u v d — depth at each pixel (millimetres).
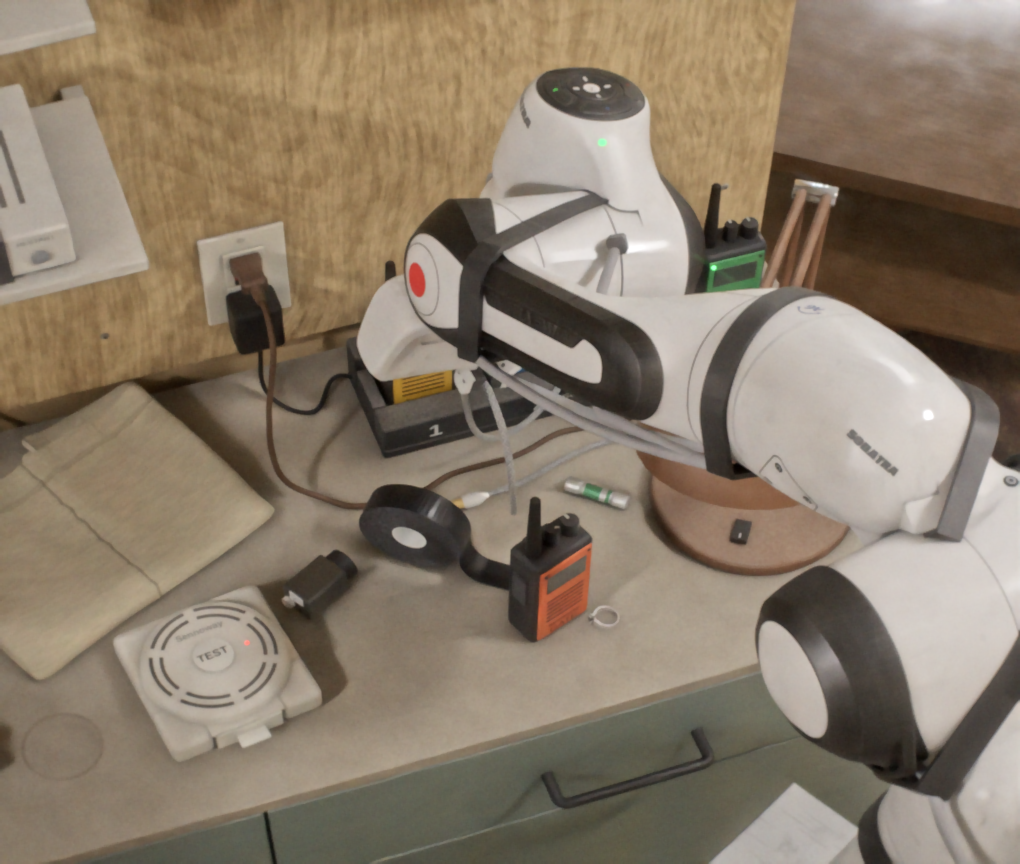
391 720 1802
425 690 1819
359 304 1992
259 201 1840
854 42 2938
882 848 1269
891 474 1167
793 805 1848
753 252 1945
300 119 1778
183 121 1736
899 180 2788
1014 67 2916
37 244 1513
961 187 2782
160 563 1865
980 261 3076
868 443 1166
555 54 1814
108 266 1543
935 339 3197
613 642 1849
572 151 1462
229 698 1769
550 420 1987
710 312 1278
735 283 1970
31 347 1892
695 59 1874
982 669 1147
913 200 2809
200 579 1881
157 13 1637
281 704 1780
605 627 1854
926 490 1175
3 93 1584
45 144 1613
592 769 1901
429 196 1905
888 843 1262
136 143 1738
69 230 1514
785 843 1826
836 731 1148
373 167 1852
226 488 1910
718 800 2047
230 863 1824
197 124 1744
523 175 1493
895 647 1132
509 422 1972
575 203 1439
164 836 1747
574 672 1832
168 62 1680
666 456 1302
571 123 1451
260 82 1730
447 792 1846
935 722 1153
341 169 1841
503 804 1900
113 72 1670
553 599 1800
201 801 1754
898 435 1165
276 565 1890
